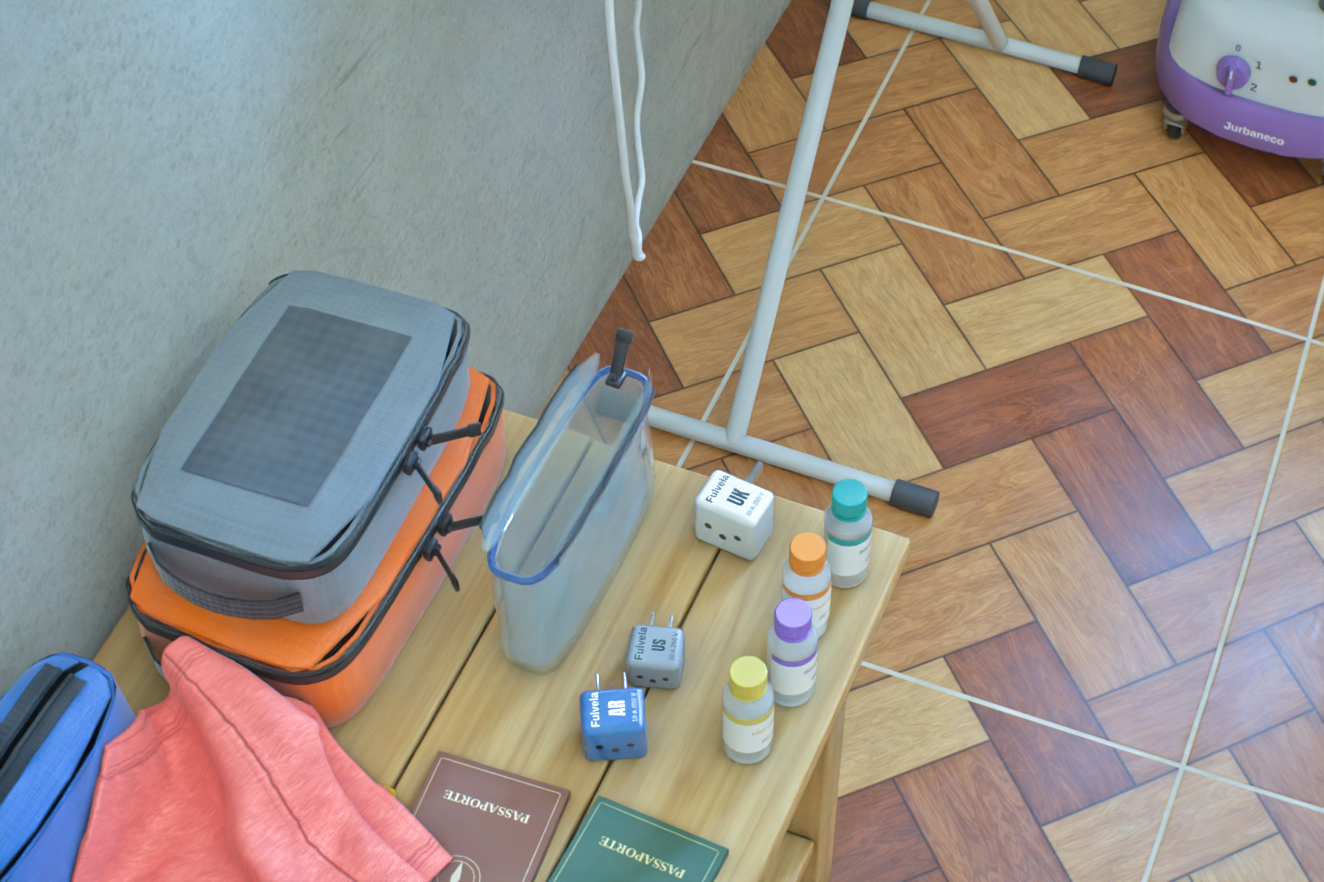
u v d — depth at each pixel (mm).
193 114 1359
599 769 1344
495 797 1323
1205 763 1897
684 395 2205
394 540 1365
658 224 2371
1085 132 2458
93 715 1242
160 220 1361
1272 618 2000
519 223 1982
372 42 1577
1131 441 2150
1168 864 1830
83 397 1332
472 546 1463
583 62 2012
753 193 2400
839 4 2029
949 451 2148
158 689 1389
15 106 1161
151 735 1303
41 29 1162
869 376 2216
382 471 1309
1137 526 2078
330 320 1391
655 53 2202
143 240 1347
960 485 2119
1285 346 2230
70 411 1322
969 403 2189
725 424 2179
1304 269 2306
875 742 1926
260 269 1518
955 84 2517
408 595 1380
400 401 1345
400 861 1274
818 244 2344
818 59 2048
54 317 1271
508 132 1888
